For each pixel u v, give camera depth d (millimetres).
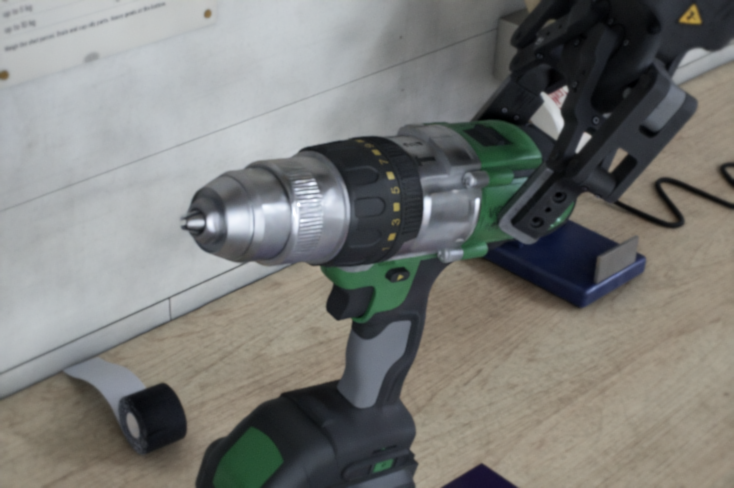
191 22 1122
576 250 1333
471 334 1242
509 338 1239
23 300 1114
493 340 1236
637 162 602
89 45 1057
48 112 1058
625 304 1295
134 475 1059
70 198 1107
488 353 1218
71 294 1148
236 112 1203
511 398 1164
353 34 1271
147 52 1105
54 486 1044
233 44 1169
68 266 1134
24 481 1047
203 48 1146
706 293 1318
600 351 1228
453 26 1372
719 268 1358
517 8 1436
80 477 1054
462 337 1238
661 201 1471
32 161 1065
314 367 1189
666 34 605
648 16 613
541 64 700
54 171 1085
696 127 1631
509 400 1161
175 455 1082
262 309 1262
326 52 1255
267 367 1186
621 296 1307
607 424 1139
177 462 1075
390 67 1328
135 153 1138
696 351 1234
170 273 1223
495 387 1176
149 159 1152
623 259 1301
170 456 1080
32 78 1031
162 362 1186
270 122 1239
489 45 1427
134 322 1214
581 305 1278
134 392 1115
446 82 1400
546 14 698
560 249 1333
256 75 1203
